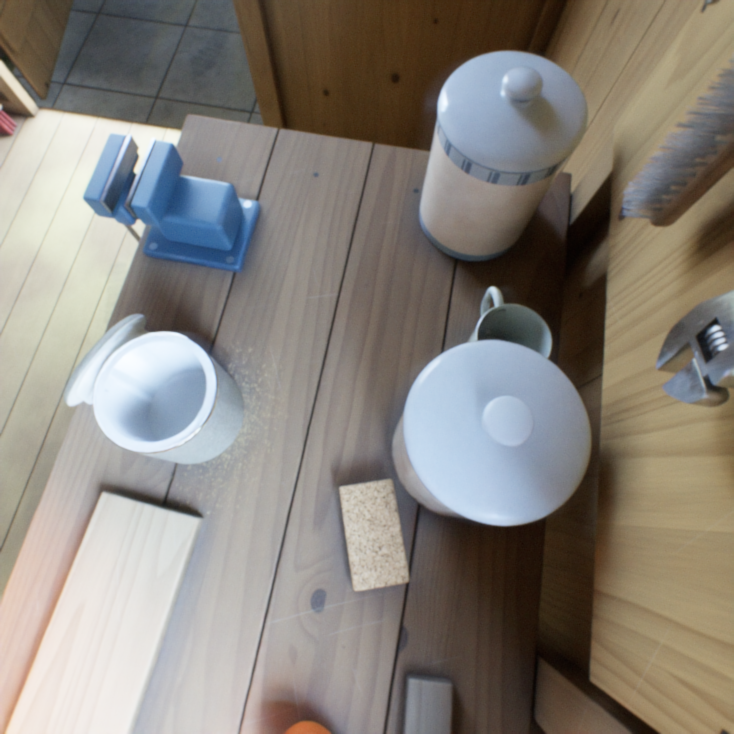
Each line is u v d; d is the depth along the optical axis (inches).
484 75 18.44
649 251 15.19
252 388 22.57
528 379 14.74
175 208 22.21
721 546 9.95
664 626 11.22
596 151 27.71
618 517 14.07
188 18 77.73
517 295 23.88
